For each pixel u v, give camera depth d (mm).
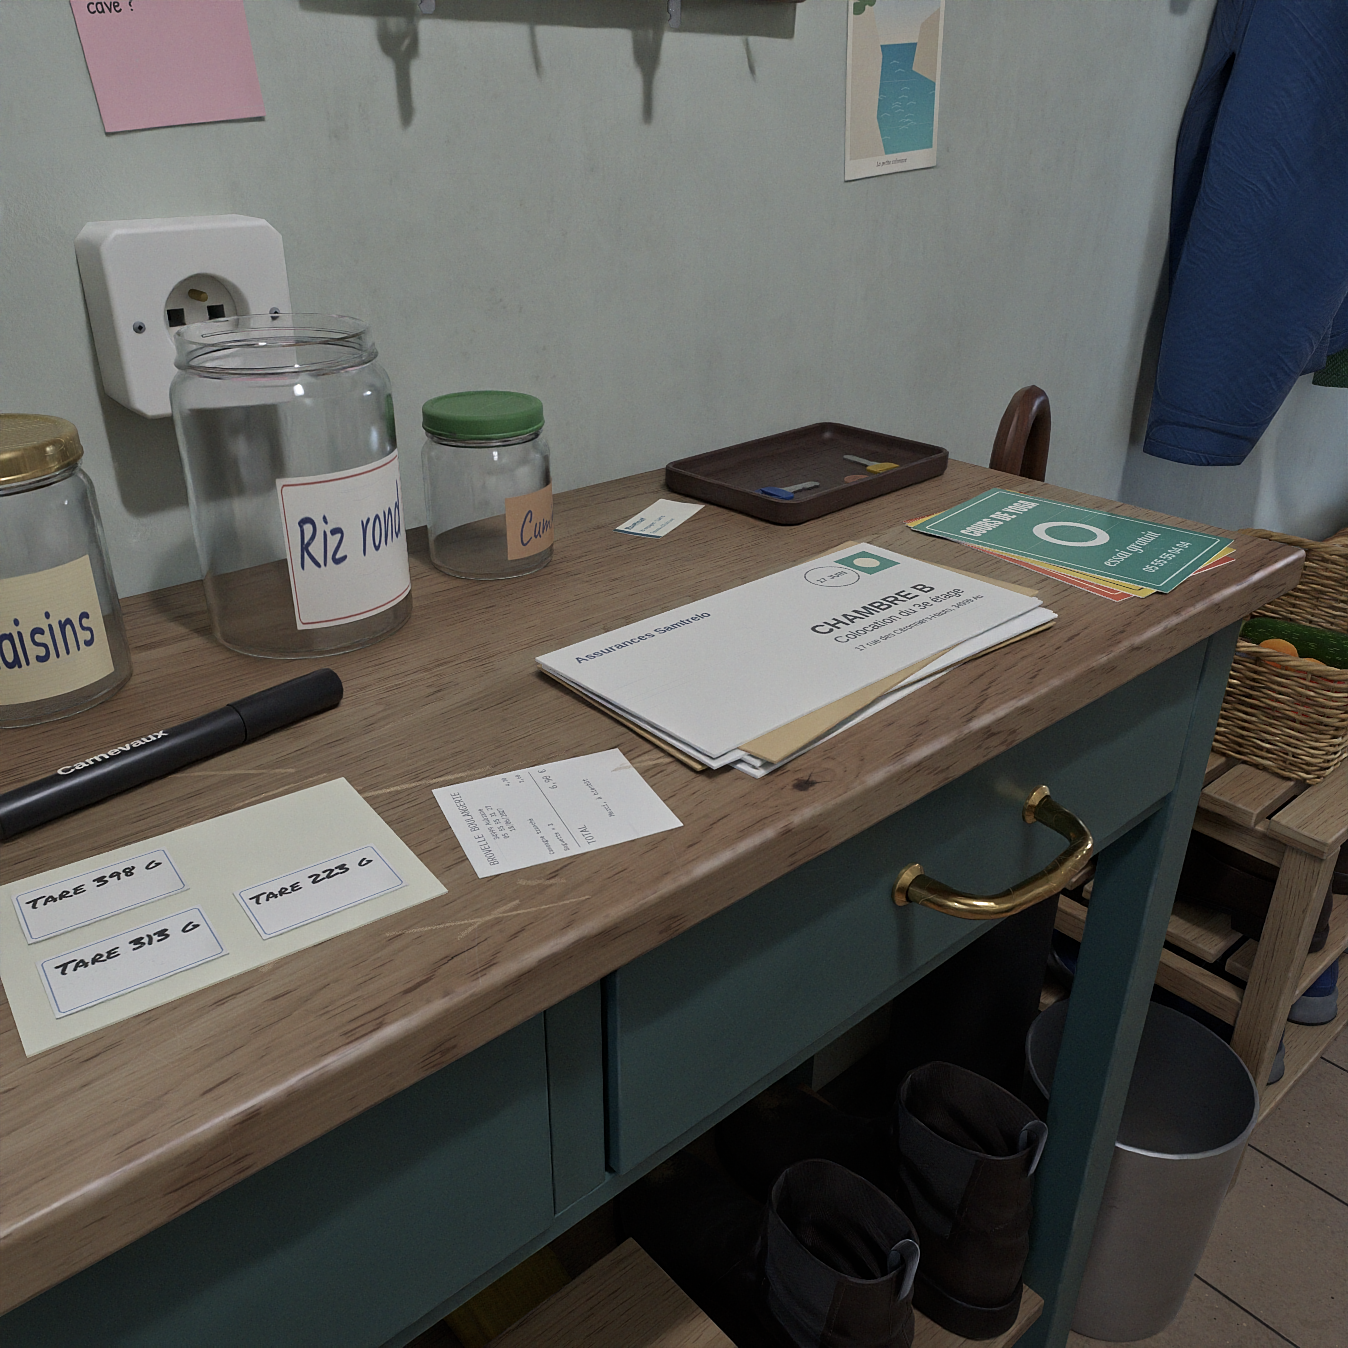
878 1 801
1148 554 639
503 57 635
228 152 559
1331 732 1079
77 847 387
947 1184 841
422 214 635
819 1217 833
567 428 749
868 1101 1345
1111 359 1171
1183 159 1119
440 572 613
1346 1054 1430
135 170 535
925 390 985
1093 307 1116
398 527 525
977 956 1094
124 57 517
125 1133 280
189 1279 320
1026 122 954
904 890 507
